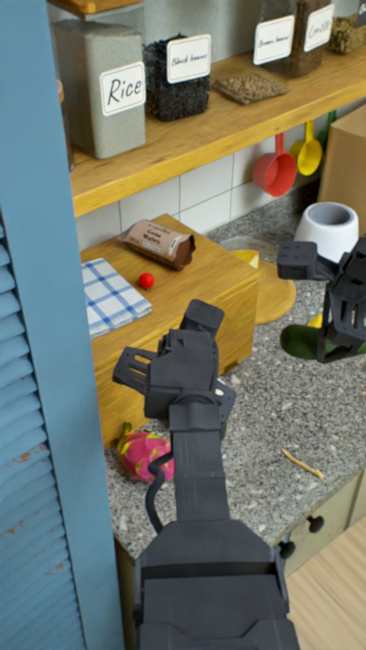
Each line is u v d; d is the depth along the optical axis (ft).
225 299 3.559
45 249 1.843
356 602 2.807
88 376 2.257
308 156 4.821
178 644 1.297
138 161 3.061
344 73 3.856
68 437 2.361
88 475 2.572
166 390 1.978
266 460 3.491
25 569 2.642
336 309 2.616
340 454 3.528
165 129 3.318
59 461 2.400
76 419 2.338
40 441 2.283
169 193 4.301
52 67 1.582
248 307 3.759
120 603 3.661
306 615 2.761
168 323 3.336
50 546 2.698
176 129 3.319
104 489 2.704
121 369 2.567
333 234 4.405
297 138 4.913
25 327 1.951
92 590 3.079
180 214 4.478
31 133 1.631
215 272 3.668
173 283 3.589
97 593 3.127
